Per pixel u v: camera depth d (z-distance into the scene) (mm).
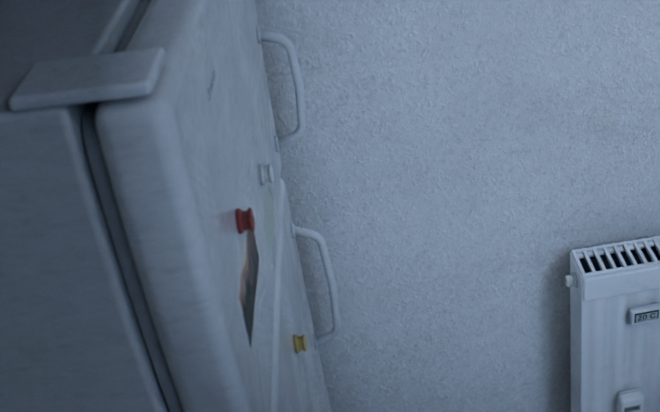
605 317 1305
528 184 1284
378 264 1279
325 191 1206
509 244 1321
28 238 521
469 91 1196
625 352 1349
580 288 1275
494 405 1458
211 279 577
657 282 1295
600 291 1274
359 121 1174
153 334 588
